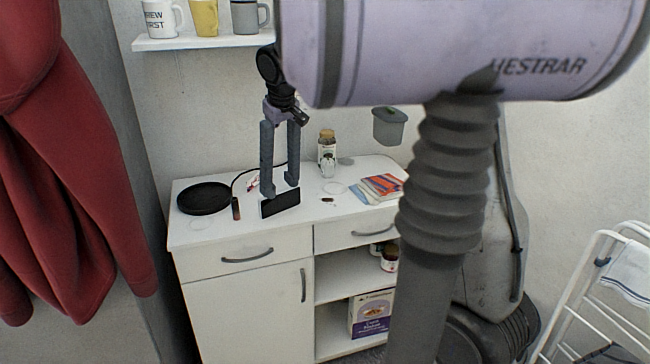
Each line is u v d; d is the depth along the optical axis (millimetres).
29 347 824
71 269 632
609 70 227
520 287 507
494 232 458
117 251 681
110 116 870
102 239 691
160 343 1009
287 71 225
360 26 186
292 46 203
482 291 494
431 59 204
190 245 1027
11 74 470
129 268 720
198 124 1284
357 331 1608
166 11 960
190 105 1243
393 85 218
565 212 1168
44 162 569
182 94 1214
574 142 1101
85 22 780
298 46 201
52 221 603
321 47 190
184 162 1335
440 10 188
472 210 256
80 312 676
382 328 1648
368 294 1501
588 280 989
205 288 1136
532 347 1390
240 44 996
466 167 239
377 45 193
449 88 227
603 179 1031
